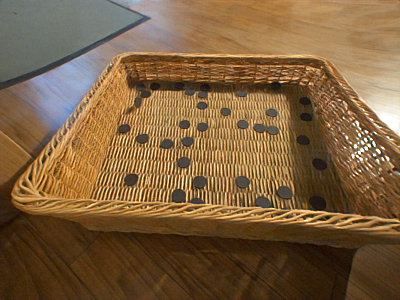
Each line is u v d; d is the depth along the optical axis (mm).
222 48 842
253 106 632
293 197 471
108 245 436
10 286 411
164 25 947
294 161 523
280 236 424
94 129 506
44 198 317
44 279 411
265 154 540
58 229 457
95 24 937
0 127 617
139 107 631
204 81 700
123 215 301
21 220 471
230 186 486
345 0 1012
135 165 520
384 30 860
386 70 736
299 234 383
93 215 303
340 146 510
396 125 606
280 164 520
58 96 690
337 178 496
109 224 413
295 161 525
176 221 349
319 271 410
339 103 531
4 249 443
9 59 780
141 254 426
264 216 297
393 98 664
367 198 436
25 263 427
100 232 451
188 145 548
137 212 301
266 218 294
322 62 612
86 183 468
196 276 404
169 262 417
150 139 567
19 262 429
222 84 696
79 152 451
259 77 737
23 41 845
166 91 680
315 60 628
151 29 929
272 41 864
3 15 928
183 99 657
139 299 387
